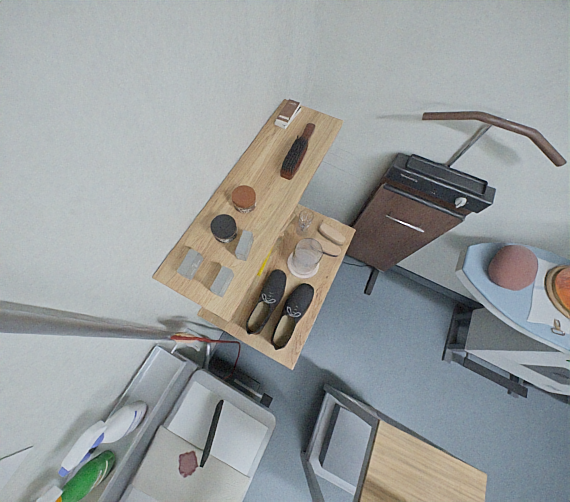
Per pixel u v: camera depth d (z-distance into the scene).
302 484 1.449
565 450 1.512
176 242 0.604
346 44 0.823
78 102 0.278
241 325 1.018
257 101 0.650
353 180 1.331
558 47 0.613
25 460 0.468
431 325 1.790
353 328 1.781
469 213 1.063
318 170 1.397
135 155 0.379
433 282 1.797
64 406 0.500
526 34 0.620
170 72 0.369
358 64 0.855
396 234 1.359
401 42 0.750
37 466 0.510
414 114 0.904
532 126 0.768
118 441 0.685
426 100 0.848
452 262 1.511
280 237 1.130
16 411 0.396
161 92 0.370
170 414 0.798
